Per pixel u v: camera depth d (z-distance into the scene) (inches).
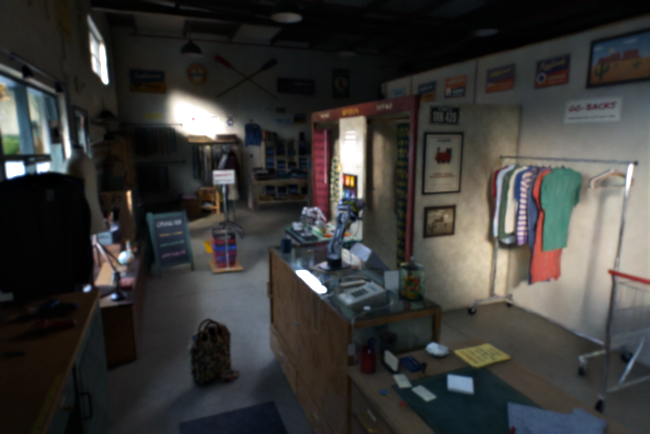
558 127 149.66
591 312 142.72
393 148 205.77
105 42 363.22
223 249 218.09
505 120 162.50
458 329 152.30
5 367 62.81
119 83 423.29
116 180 273.16
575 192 137.80
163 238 212.96
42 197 92.63
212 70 453.76
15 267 93.21
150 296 185.38
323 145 238.34
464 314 165.37
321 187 242.02
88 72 258.36
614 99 130.55
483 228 167.86
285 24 341.20
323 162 239.76
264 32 437.59
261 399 111.45
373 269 103.63
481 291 173.38
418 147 149.98
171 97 443.34
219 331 120.15
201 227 332.37
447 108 151.47
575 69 142.10
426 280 161.73
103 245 171.59
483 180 163.61
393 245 215.65
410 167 150.83
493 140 162.02
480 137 159.45
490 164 163.52
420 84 225.65
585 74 138.92
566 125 146.67
